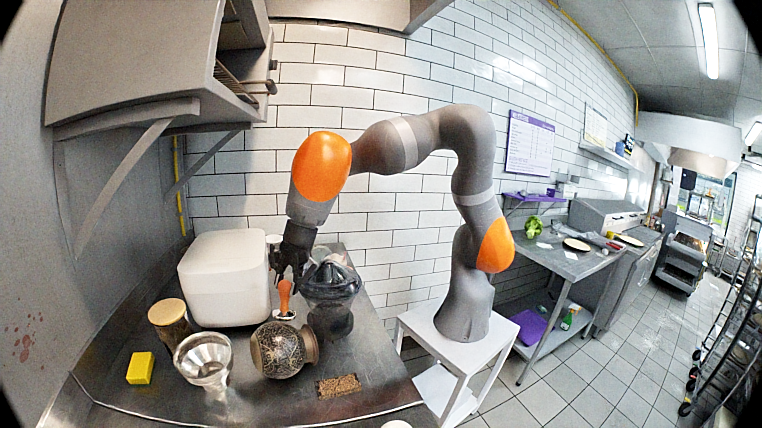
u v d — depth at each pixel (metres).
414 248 1.408
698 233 1.479
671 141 1.610
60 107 0.145
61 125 0.175
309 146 0.463
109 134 0.371
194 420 0.278
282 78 0.940
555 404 1.003
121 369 0.296
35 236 0.138
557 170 1.671
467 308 0.804
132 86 0.210
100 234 0.358
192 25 0.218
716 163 1.479
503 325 0.891
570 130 1.617
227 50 0.630
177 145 0.812
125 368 0.305
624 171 2.279
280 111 0.984
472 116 0.531
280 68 0.924
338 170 0.487
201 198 0.967
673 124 1.520
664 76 1.232
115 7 0.139
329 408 0.388
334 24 0.925
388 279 1.417
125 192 0.476
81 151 0.271
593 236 1.451
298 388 0.426
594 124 1.717
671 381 0.683
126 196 0.481
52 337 0.134
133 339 0.397
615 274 1.359
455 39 1.117
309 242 0.519
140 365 0.314
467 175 0.625
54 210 0.196
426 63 1.117
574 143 1.676
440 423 0.773
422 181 1.305
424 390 1.041
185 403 0.305
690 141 1.301
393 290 1.450
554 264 1.065
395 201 1.288
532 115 1.431
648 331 1.333
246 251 0.605
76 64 0.138
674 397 0.540
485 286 0.820
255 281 0.544
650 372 0.892
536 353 1.131
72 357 0.173
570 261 1.094
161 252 0.689
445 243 1.473
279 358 0.398
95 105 0.186
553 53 1.354
